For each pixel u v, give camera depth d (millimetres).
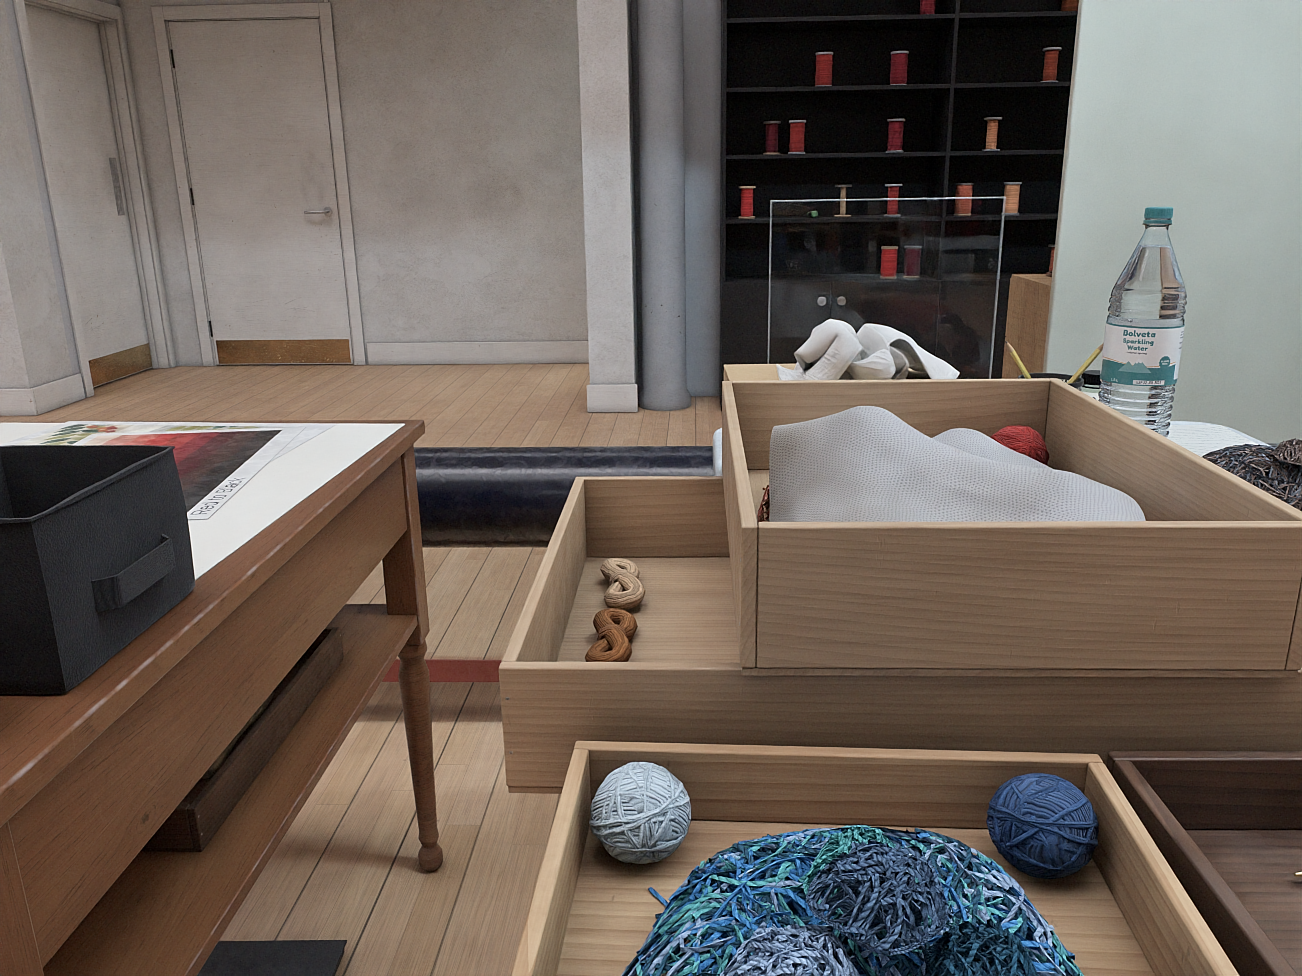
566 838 492
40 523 672
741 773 566
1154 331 1220
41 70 5376
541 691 592
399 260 6296
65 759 650
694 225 5132
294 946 1492
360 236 6262
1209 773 551
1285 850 544
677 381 5057
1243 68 2337
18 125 5048
